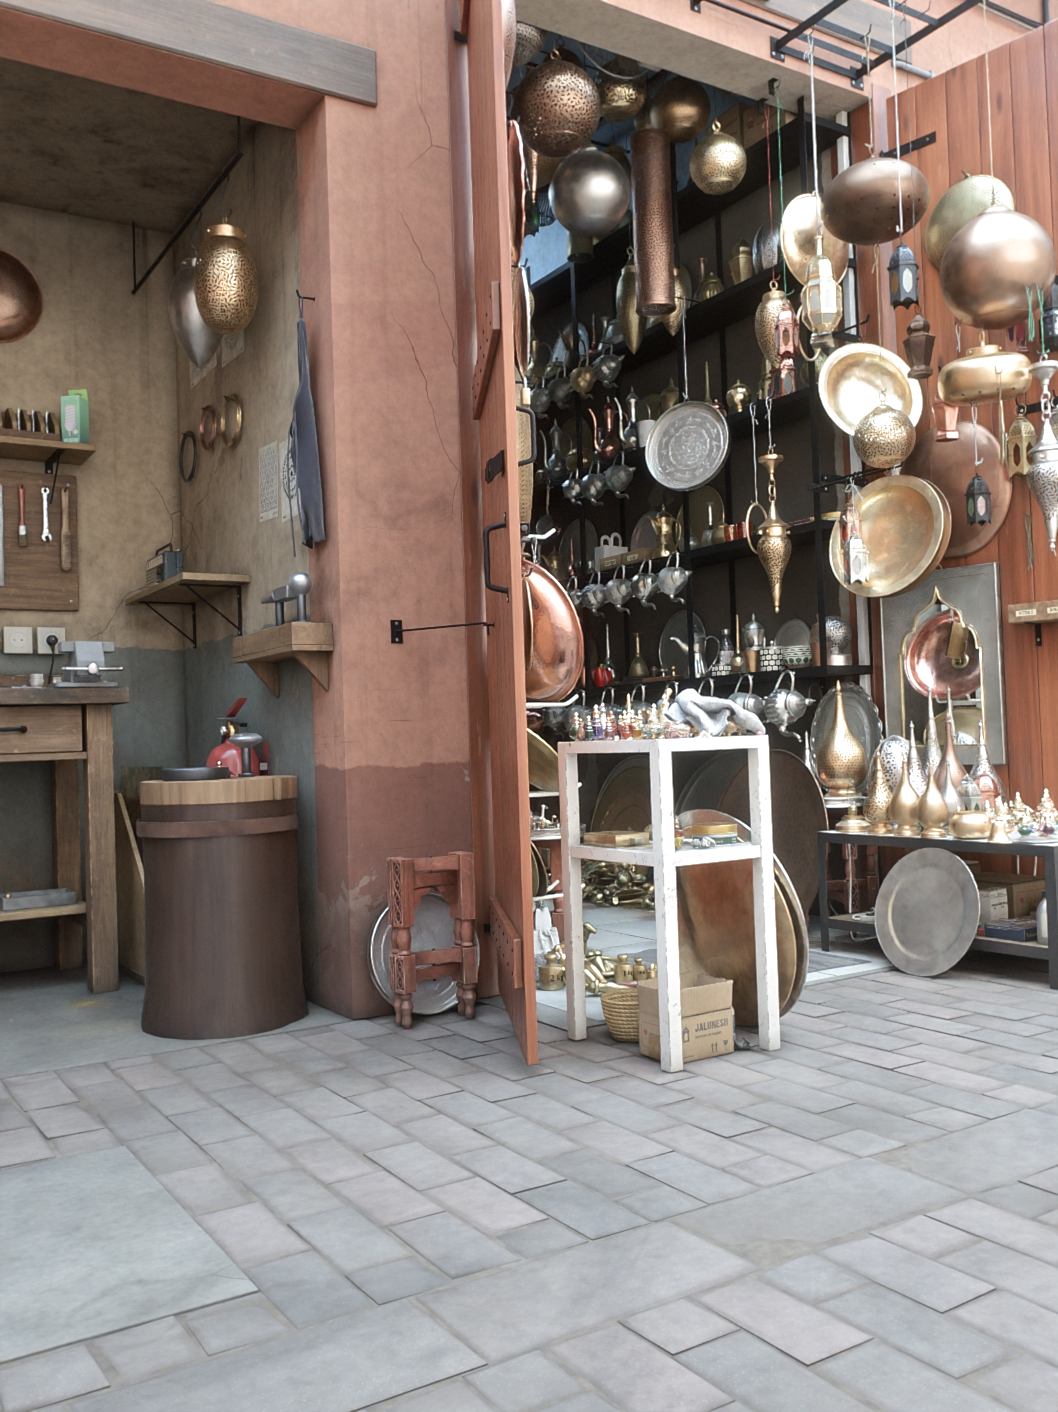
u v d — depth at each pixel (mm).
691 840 2771
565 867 2731
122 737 4040
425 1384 1285
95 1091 2441
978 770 3737
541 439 5919
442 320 3207
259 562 3509
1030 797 3760
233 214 3659
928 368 3619
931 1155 1921
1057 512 3358
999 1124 2050
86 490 4012
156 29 2822
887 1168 1862
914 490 3842
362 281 3088
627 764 5353
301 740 3253
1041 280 3415
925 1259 1540
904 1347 1327
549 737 5896
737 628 4659
